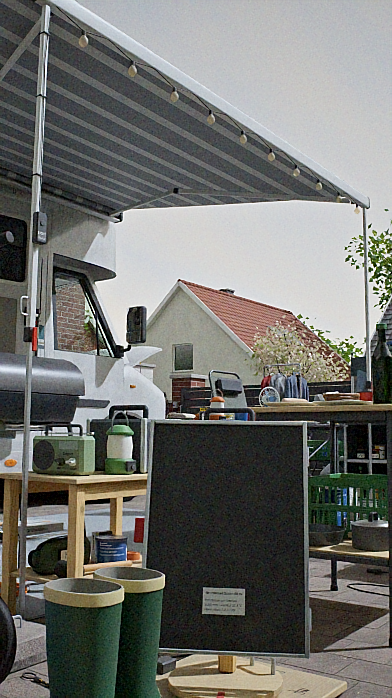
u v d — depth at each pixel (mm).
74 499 2203
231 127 3776
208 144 4091
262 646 1557
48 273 5652
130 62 2815
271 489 1688
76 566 2177
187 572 1632
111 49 2994
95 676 1175
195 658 1856
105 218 6200
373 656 1972
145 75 3226
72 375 2868
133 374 6616
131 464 2422
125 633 1292
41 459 2382
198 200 5492
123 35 2798
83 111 3774
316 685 1653
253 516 1667
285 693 1601
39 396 2704
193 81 3176
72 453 2314
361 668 1870
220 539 1654
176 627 1588
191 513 1682
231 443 1739
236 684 1595
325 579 3045
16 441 5281
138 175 4946
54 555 2356
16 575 2354
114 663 1205
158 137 4063
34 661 1870
